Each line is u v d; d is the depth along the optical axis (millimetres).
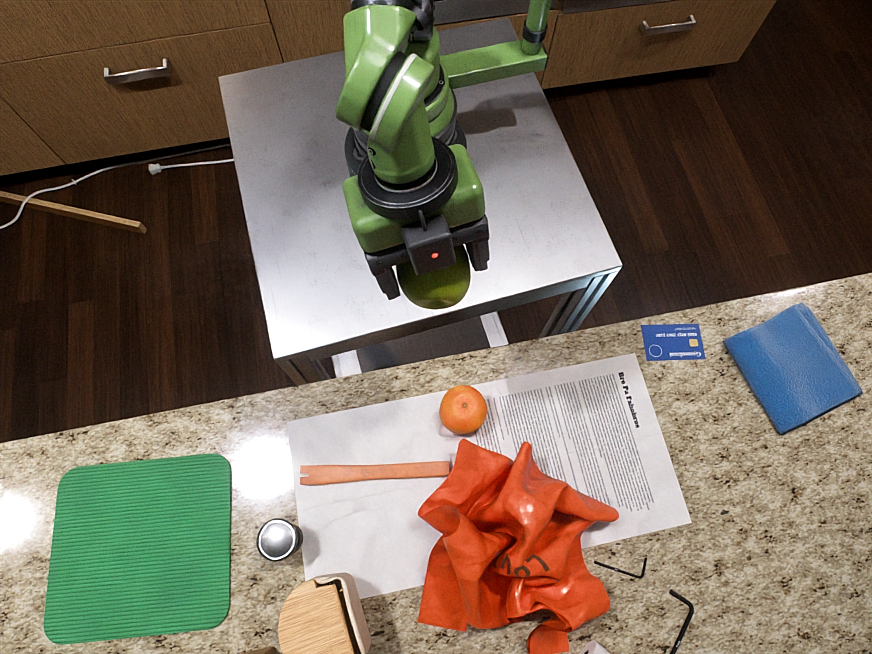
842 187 1987
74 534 676
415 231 382
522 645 649
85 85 1560
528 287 775
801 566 686
